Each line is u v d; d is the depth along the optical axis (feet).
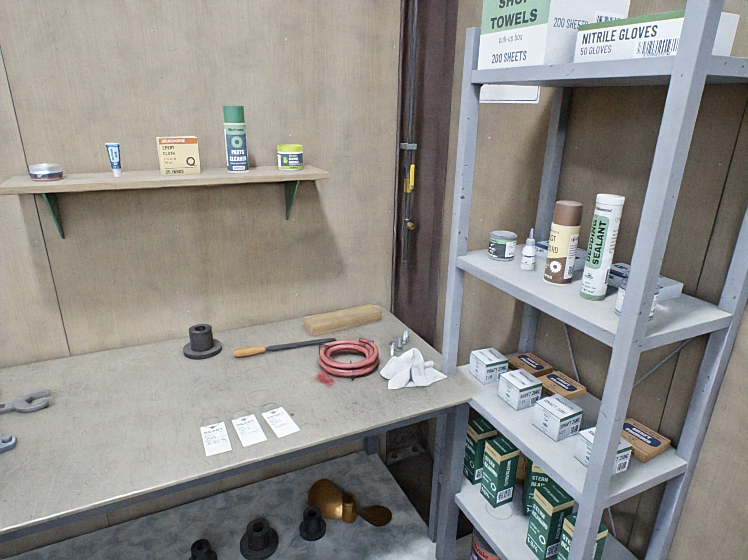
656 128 3.900
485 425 5.314
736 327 3.519
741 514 3.704
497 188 5.747
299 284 6.281
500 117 5.536
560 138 4.710
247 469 4.088
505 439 5.098
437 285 7.224
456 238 4.584
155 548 5.779
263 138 5.497
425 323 7.643
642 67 2.718
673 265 3.925
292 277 6.206
